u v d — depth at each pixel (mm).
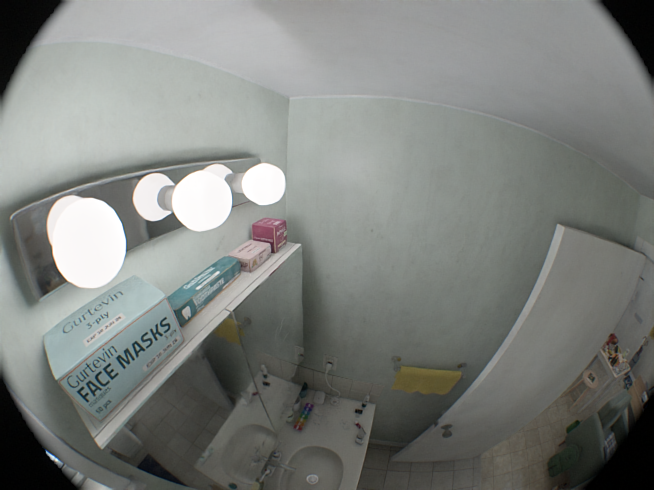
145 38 130
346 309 808
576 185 400
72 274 81
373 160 599
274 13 163
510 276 583
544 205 473
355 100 549
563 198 436
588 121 175
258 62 315
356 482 546
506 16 87
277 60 314
